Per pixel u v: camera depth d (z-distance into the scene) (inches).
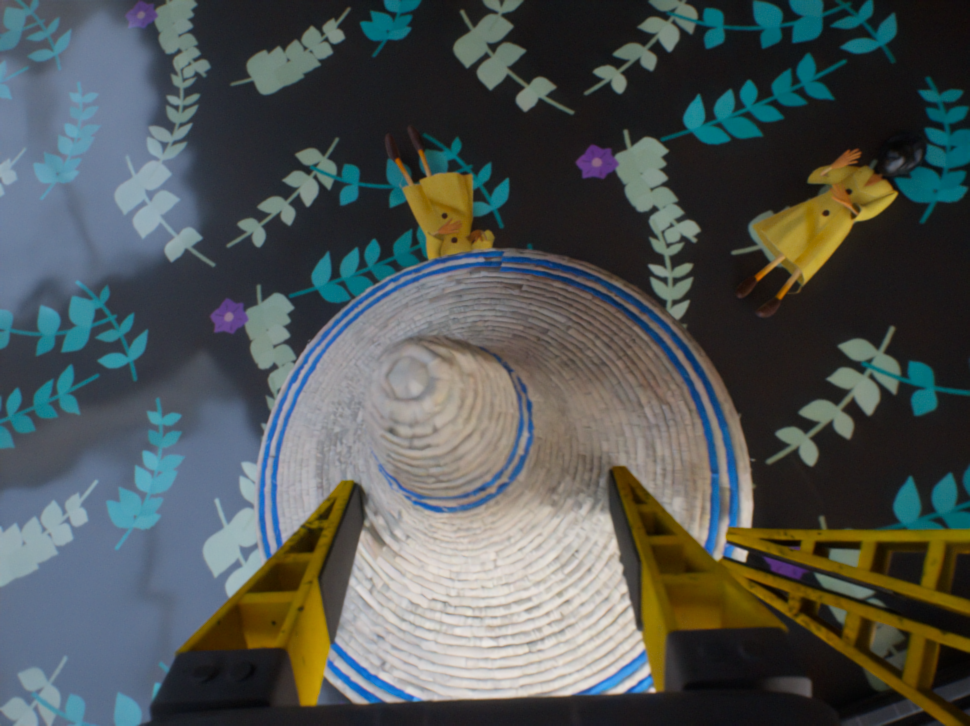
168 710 5.22
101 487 17.85
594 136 18.13
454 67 19.26
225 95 20.18
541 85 18.72
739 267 16.74
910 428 15.32
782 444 15.63
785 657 5.15
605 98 18.34
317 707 4.79
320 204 18.87
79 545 17.56
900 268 16.17
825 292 16.29
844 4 17.95
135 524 17.48
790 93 17.60
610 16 18.90
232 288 18.66
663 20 18.63
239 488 17.29
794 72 17.72
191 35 20.88
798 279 16.43
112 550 17.40
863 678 14.33
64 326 19.15
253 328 18.28
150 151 20.11
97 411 18.38
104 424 18.26
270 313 18.31
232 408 17.83
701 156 17.55
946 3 17.54
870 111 17.17
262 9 20.72
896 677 6.95
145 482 17.70
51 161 20.54
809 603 7.98
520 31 19.22
